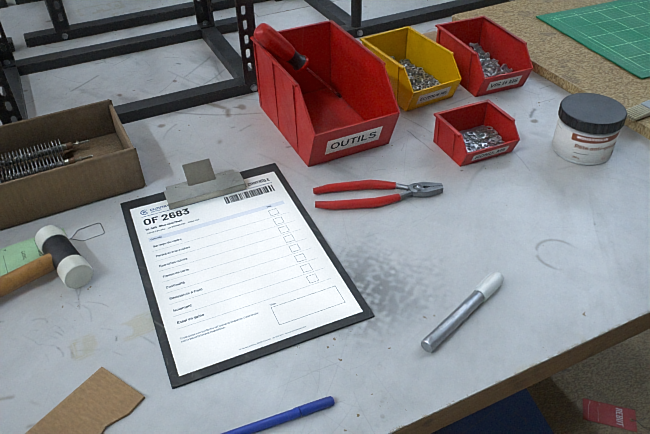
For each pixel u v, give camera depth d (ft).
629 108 3.139
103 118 3.099
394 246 2.518
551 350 2.097
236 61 3.725
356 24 4.061
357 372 2.046
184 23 4.362
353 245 2.528
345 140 2.898
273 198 2.764
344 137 2.871
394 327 2.191
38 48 4.091
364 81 3.131
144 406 1.965
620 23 4.011
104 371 2.057
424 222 2.630
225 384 2.022
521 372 2.037
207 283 2.365
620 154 2.988
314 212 2.699
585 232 2.557
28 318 2.262
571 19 4.079
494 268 2.407
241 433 1.856
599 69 3.551
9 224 2.646
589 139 2.824
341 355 2.101
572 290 2.308
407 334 2.165
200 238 2.567
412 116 3.308
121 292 2.353
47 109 3.457
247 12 3.251
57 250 2.382
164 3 4.669
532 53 3.732
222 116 3.353
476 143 3.004
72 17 4.495
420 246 2.514
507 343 2.125
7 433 1.902
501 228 2.589
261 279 2.375
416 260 2.452
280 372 2.053
